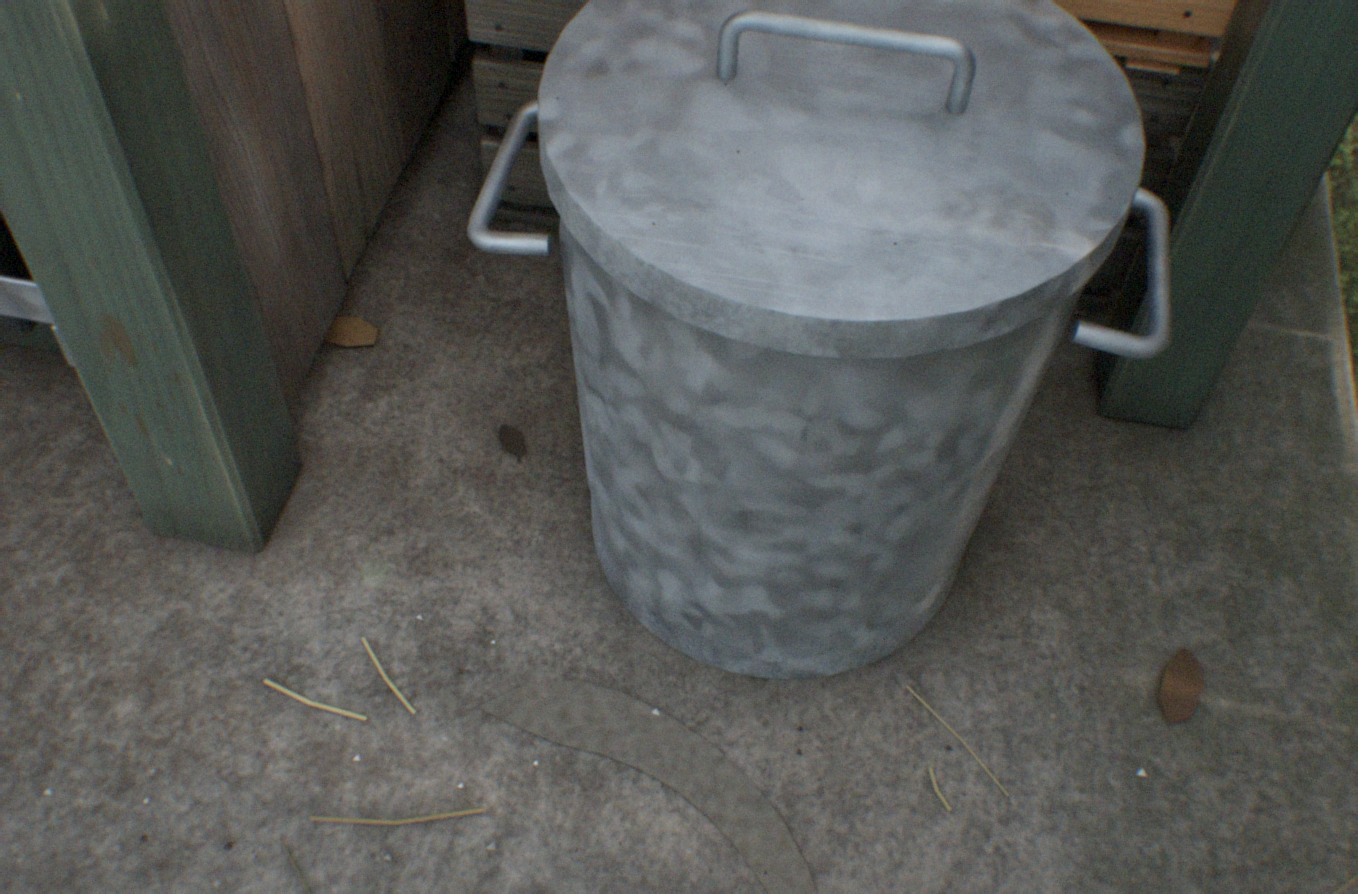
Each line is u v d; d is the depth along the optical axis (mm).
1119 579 821
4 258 714
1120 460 877
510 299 948
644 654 779
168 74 614
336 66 817
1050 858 713
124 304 658
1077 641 794
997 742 752
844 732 753
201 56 657
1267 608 812
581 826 715
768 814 721
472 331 928
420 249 975
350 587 800
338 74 822
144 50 592
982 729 757
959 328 535
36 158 595
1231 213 758
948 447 619
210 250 680
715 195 557
